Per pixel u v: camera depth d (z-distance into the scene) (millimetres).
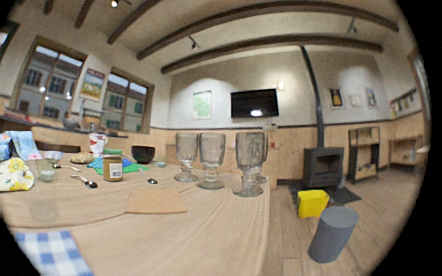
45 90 927
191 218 170
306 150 1635
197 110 3098
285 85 2225
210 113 2919
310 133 1873
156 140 3154
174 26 1887
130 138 2466
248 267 65
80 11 820
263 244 97
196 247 102
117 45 2053
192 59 2816
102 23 1403
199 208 207
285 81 2232
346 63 1488
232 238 119
